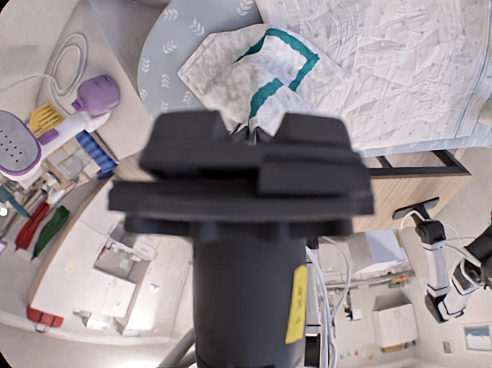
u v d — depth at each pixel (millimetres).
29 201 759
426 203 374
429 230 312
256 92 123
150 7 230
